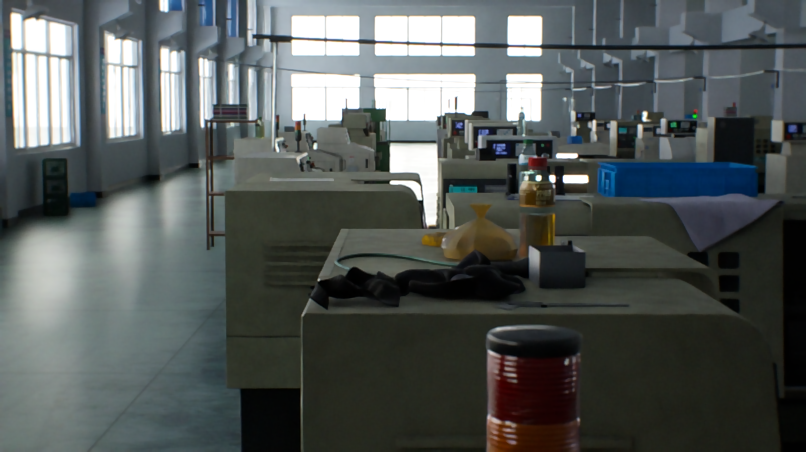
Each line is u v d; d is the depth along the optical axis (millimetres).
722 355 2209
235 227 5331
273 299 5359
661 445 2223
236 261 5344
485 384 2213
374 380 2212
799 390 4400
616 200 4532
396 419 2219
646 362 2210
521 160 4698
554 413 687
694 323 2204
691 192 4738
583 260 2504
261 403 5429
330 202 5322
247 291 5356
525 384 685
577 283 2507
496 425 698
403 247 3213
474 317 2203
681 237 4387
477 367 2210
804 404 4414
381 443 2222
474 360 2209
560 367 686
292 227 5332
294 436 5442
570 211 4449
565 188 8505
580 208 4469
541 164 2711
